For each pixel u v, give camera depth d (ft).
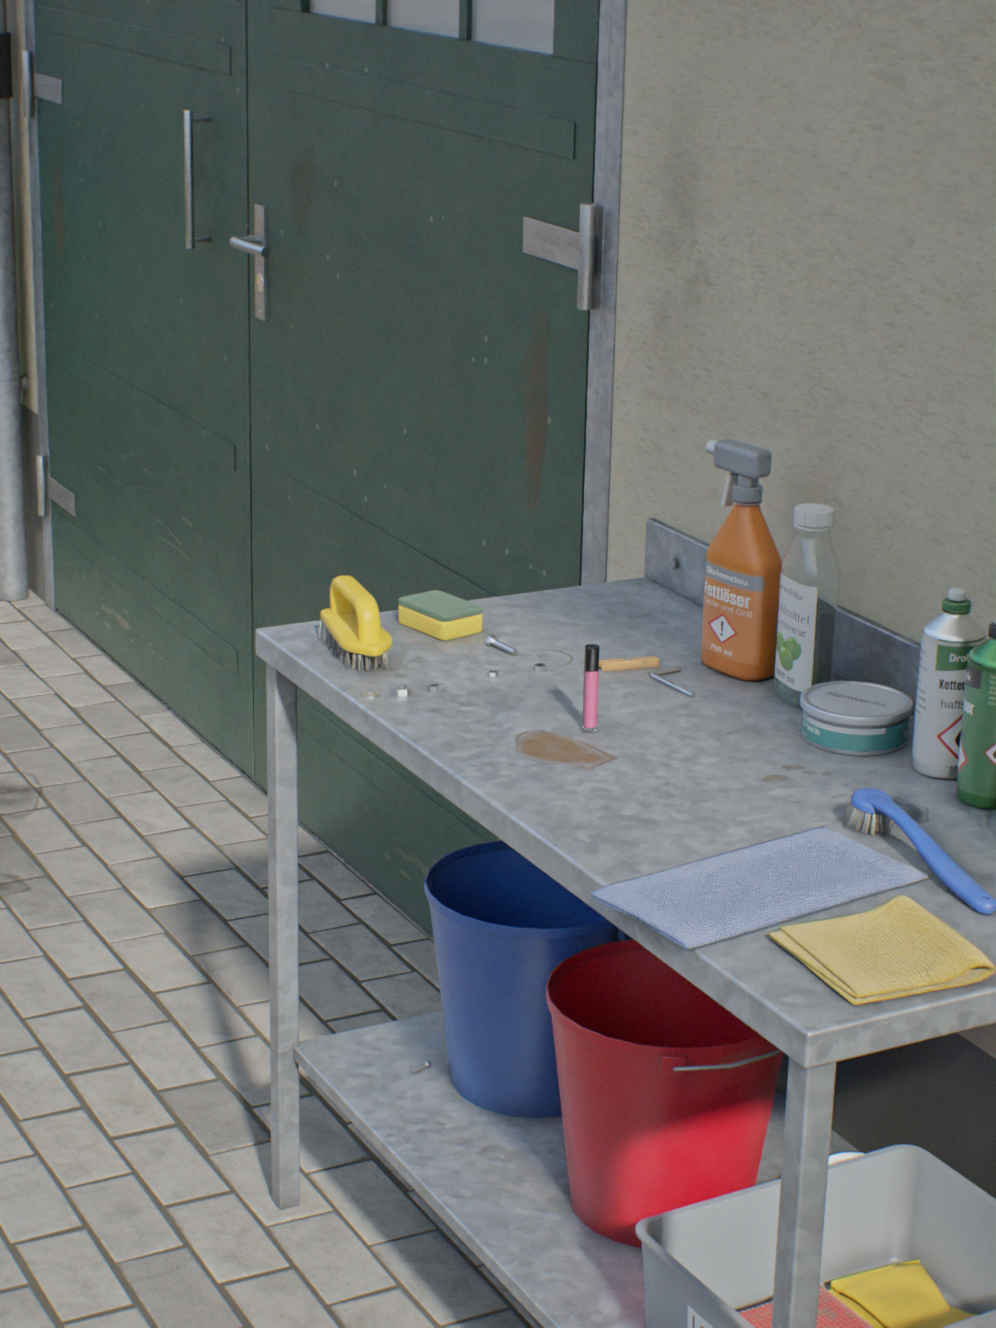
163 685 16.856
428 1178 9.549
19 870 14.259
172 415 15.981
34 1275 10.282
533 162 11.302
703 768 8.643
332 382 13.652
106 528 17.516
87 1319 9.988
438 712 9.137
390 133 12.593
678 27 10.090
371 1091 10.200
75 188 17.163
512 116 11.404
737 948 7.252
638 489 10.865
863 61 9.018
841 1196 8.824
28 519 19.242
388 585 13.338
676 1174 8.946
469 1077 10.075
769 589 9.418
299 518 14.326
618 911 7.617
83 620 18.279
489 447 12.066
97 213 16.814
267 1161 11.193
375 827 13.925
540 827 8.104
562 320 11.254
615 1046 8.761
